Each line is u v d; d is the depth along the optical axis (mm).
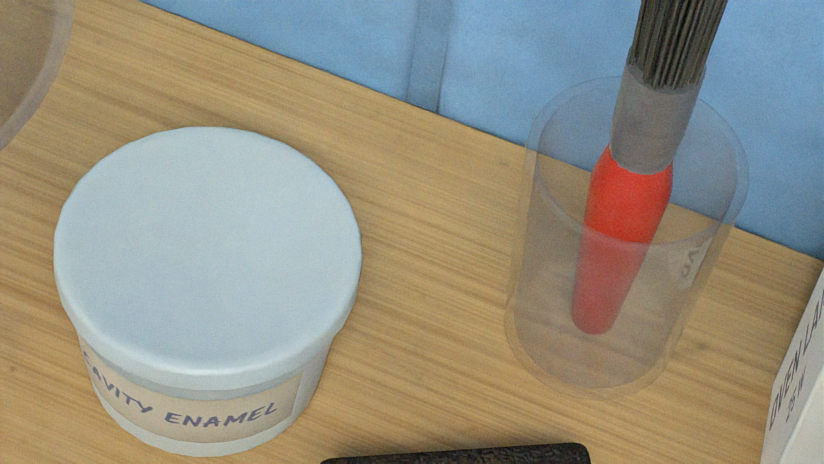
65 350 571
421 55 623
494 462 537
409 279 595
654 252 608
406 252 601
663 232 613
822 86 566
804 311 601
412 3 606
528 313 592
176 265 527
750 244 613
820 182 594
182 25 643
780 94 575
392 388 574
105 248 528
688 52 492
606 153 528
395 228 605
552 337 588
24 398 561
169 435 544
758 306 601
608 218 536
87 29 638
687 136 601
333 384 573
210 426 537
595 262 553
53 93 623
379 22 617
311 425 564
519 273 600
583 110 610
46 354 570
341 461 534
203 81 631
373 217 607
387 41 622
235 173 546
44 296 581
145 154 546
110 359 516
